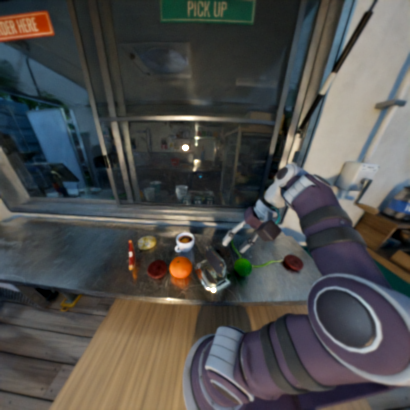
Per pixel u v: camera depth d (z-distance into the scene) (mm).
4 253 409
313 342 85
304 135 427
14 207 612
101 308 1019
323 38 331
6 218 703
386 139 445
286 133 535
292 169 186
